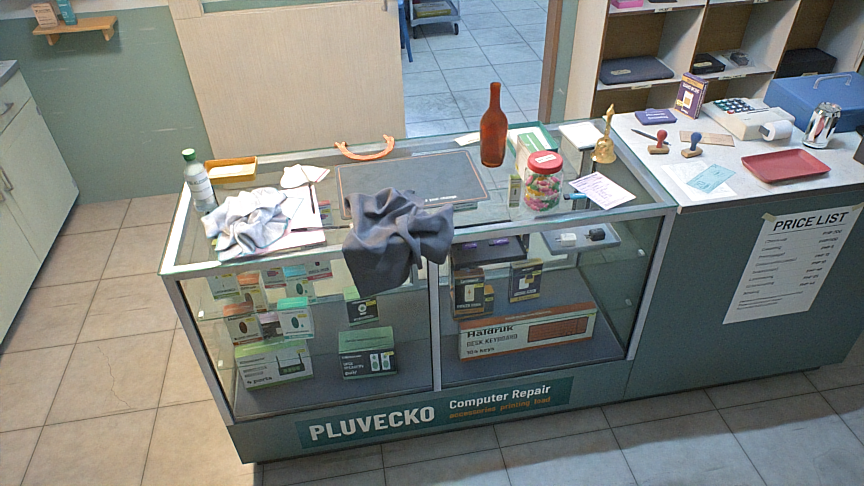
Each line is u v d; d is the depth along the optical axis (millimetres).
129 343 2440
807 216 1636
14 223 2548
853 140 1741
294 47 2869
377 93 3090
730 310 1841
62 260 2874
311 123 3131
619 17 3097
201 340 1543
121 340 2454
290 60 2905
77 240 2994
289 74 2947
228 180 1657
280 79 2955
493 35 5053
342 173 1682
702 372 2033
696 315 1829
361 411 1838
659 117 1857
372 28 2877
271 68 2913
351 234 1440
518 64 4554
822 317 1952
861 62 3145
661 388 2051
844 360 2258
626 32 3156
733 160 1676
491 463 1972
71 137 3005
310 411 1801
